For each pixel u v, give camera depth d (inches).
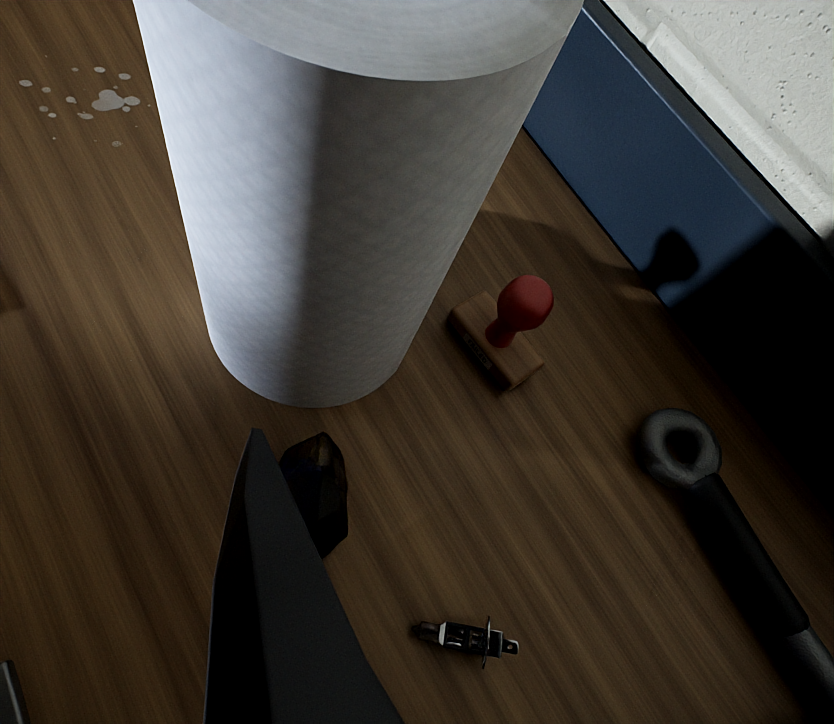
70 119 14.98
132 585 11.06
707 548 13.79
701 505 13.47
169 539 11.50
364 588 11.87
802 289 13.20
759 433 15.43
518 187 17.25
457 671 11.61
